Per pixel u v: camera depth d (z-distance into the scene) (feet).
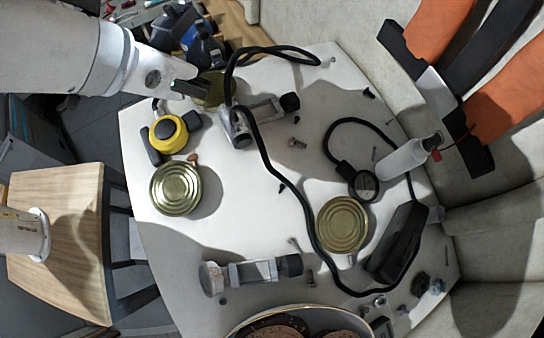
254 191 1.097
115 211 2.776
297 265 0.829
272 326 0.612
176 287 0.898
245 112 0.859
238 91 1.350
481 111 0.464
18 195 0.969
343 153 1.162
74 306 0.699
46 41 0.256
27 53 0.225
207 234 1.014
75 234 0.889
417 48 0.702
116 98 4.931
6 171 1.941
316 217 1.007
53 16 0.253
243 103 1.312
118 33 0.457
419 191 1.035
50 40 0.265
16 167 2.148
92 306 0.720
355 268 0.900
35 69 0.265
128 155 1.199
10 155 1.956
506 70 0.279
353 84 1.364
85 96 5.082
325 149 1.128
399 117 1.225
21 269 0.729
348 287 0.860
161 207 0.983
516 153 0.361
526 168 0.296
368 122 1.205
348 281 0.875
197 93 0.776
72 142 4.468
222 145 1.205
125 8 3.585
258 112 1.283
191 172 1.052
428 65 0.686
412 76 0.818
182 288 0.897
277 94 1.333
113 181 1.188
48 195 0.979
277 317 0.643
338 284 0.852
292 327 0.622
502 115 0.355
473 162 0.565
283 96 1.195
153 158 1.109
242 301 0.869
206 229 1.025
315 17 1.644
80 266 0.814
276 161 1.158
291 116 1.266
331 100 1.308
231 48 2.722
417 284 0.766
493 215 0.463
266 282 0.839
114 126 4.579
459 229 0.716
